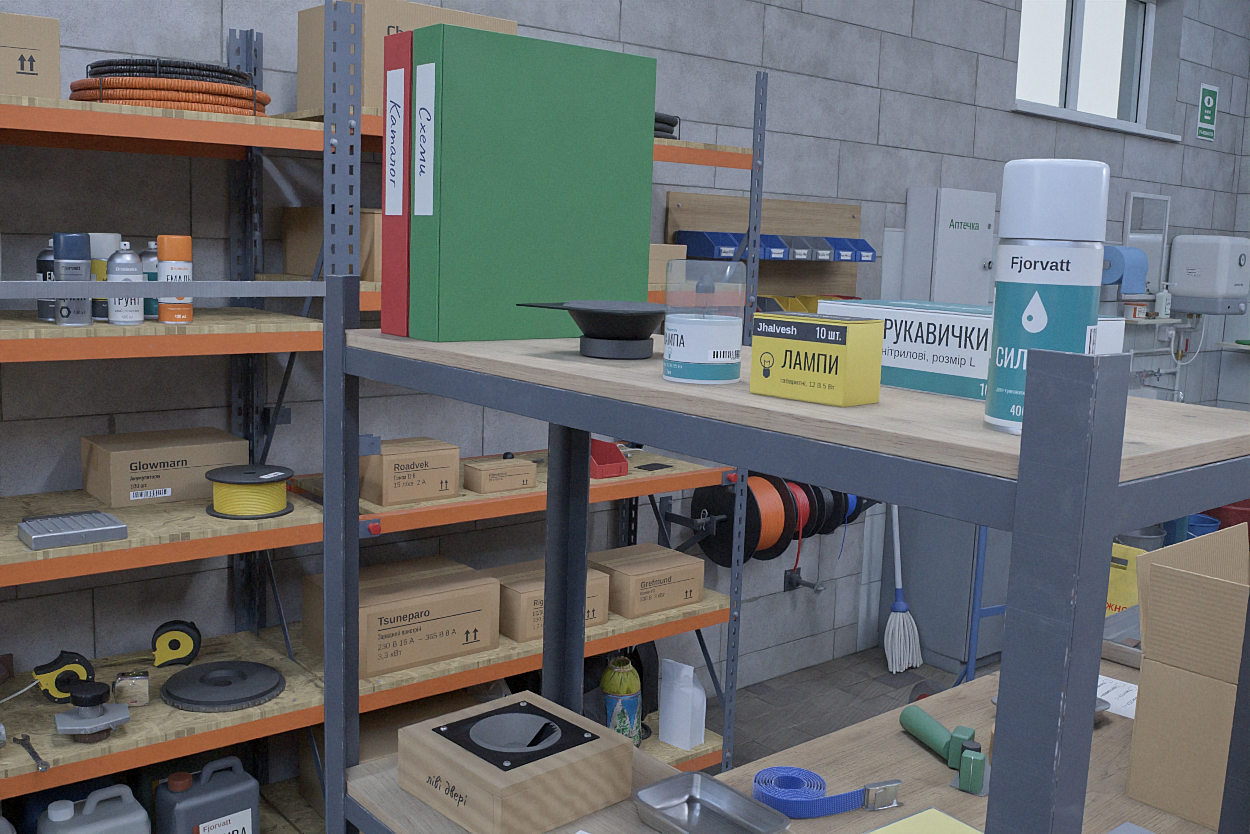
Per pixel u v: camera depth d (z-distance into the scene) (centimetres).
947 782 155.6
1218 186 601.6
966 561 426.3
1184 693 145.9
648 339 110.3
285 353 288.8
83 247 212.3
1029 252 70.9
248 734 239.8
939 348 90.6
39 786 214.1
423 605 268.5
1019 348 71.9
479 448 329.5
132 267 218.2
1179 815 147.2
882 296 434.8
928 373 91.6
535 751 128.4
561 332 129.1
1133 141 539.2
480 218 120.5
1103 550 64.3
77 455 260.3
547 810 124.8
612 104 129.4
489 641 281.9
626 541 366.2
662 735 333.6
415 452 283.3
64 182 251.0
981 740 169.4
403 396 311.7
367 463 266.0
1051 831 65.0
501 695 315.8
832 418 76.5
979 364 87.8
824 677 426.6
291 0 277.6
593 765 128.8
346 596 135.6
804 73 392.9
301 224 273.2
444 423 321.0
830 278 412.4
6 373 248.5
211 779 247.4
